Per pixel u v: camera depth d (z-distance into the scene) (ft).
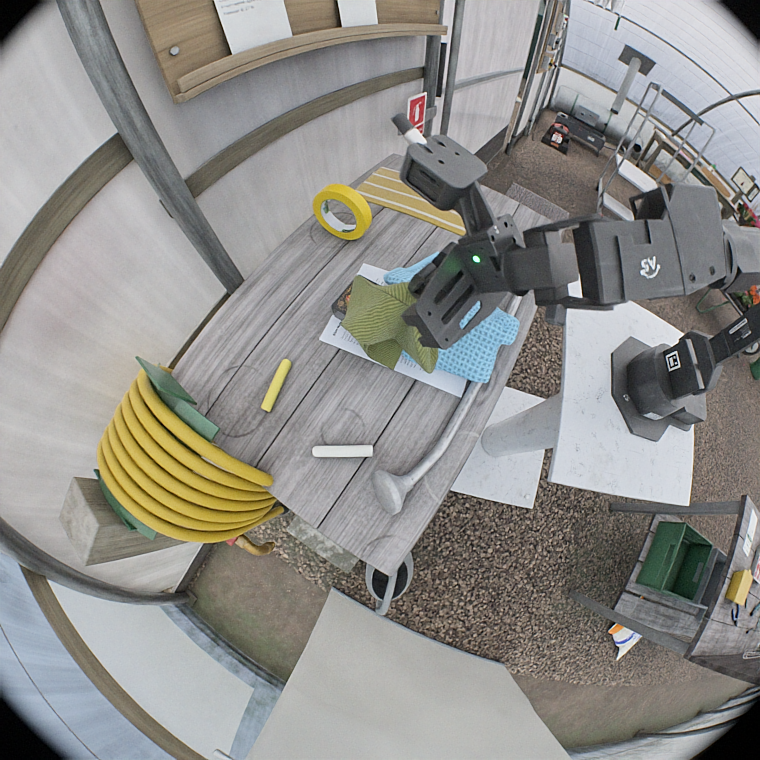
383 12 0.794
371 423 1.280
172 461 0.853
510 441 2.991
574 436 1.220
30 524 0.606
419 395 1.322
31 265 0.455
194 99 0.696
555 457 1.192
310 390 1.338
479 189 0.497
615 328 1.438
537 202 5.900
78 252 0.665
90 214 0.631
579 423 1.242
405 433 1.262
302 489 1.177
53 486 0.813
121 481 0.749
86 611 0.799
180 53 0.394
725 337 0.614
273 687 2.156
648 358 1.128
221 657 2.139
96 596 1.048
